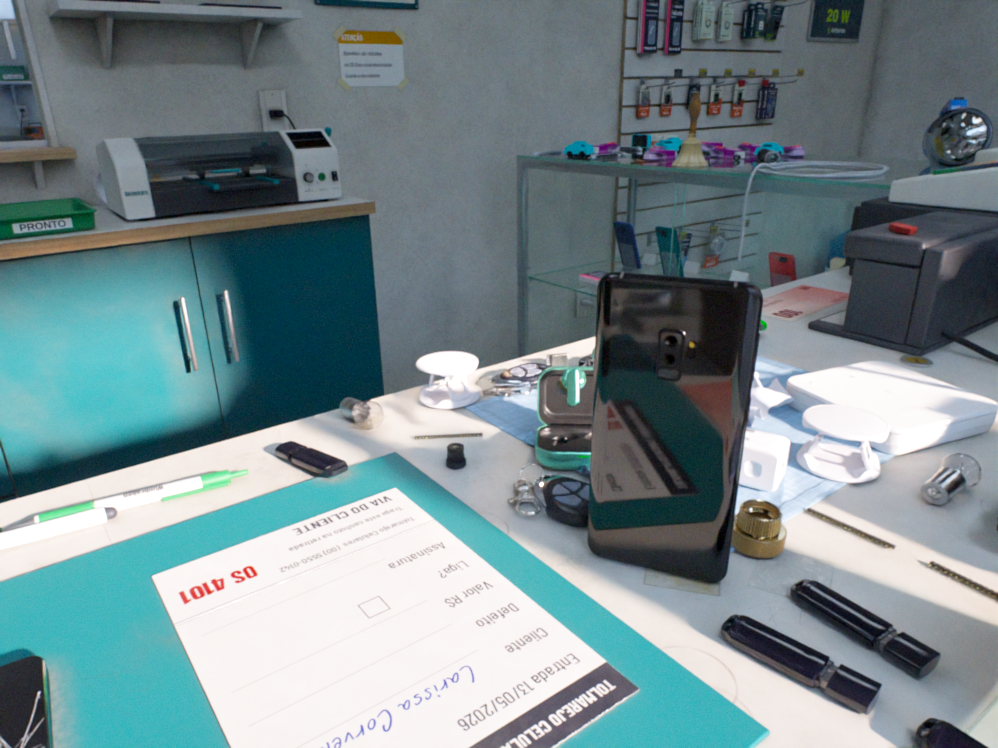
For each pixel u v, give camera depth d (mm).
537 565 377
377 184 2214
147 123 1795
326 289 1765
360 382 1903
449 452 479
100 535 419
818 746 273
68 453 1526
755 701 294
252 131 1949
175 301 1562
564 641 323
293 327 1743
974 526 406
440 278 2457
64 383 1481
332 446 518
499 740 275
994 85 3247
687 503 351
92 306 1468
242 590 362
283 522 421
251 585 366
